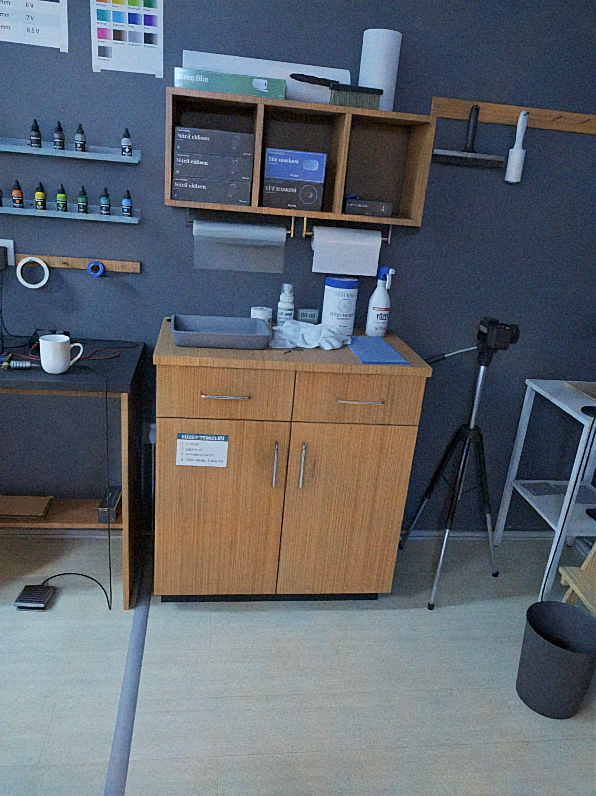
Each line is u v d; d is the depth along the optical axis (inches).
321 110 73.01
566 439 102.93
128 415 73.93
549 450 103.26
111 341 86.87
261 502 78.16
